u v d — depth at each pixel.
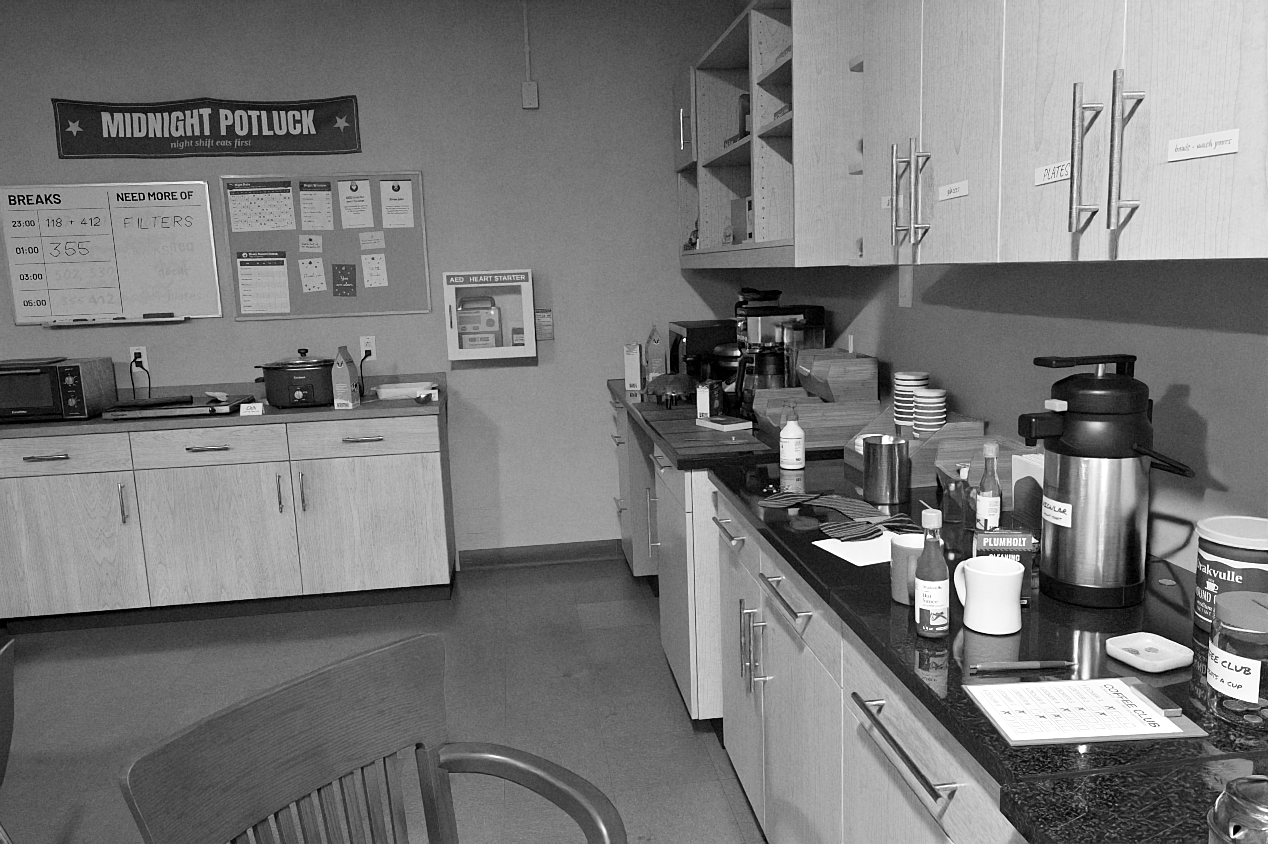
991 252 1.545
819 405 2.753
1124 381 1.412
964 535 1.851
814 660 1.767
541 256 4.486
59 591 3.951
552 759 2.840
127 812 2.641
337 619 4.070
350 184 4.310
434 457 4.071
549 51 4.344
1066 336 1.926
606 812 1.358
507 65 4.330
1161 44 1.122
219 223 4.273
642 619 3.938
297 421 3.951
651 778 2.715
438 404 4.058
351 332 4.425
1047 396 2.008
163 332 4.315
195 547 3.996
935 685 1.211
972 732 1.091
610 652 3.613
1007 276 2.141
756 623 2.109
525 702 3.222
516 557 4.700
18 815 2.647
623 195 4.492
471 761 1.437
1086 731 1.073
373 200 4.335
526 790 2.676
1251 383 1.448
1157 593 1.502
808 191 2.624
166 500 3.950
